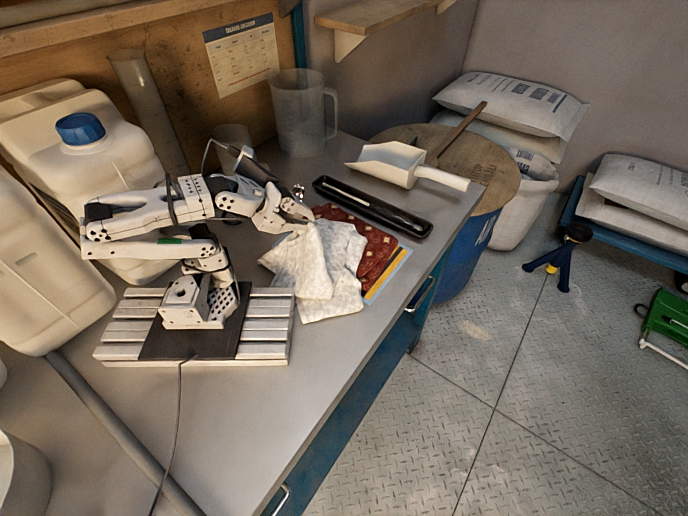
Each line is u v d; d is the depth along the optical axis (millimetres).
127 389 483
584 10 1615
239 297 527
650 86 1642
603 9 1576
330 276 553
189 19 634
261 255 659
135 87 611
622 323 1554
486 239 1349
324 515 1061
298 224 524
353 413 1075
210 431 449
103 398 474
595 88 1769
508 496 1106
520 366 1404
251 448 437
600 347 1471
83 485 407
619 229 1664
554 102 1634
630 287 1695
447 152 1350
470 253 1326
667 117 1675
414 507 1080
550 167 1566
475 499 1098
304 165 866
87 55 534
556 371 1393
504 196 1170
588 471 1159
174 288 458
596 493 1117
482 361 1415
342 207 760
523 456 1184
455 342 1470
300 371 507
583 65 1741
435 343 1464
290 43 856
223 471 420
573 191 1917
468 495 1105
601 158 1947
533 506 1090
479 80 1795
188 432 448
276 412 467
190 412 465
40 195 523
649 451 1204
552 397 1322
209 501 399
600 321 1559
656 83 1624
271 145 926
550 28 1728
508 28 1830
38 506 379
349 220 701
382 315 575
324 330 553
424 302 1173
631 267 1784
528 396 1323
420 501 1091
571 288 1682
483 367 1397
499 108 1674
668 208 1507
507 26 1827
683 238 1545
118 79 583
